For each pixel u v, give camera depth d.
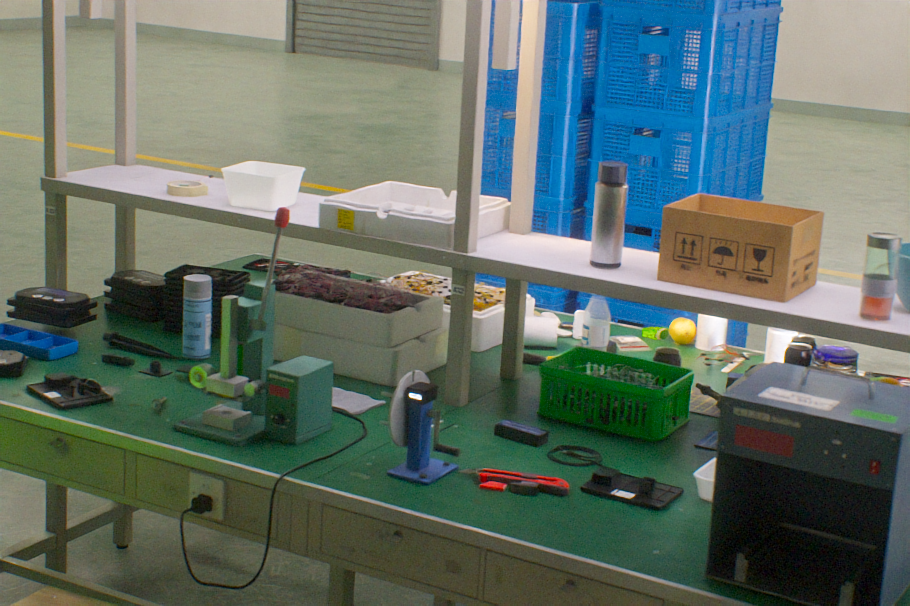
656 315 6.005
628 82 5.906
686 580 2.788
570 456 3.357
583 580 2.851
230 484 3.218
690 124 5.815
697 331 4.214
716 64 5.759
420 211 3.867
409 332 3.803
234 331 3.349
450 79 15.823
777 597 2.744
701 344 4.201
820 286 3.432
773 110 14.789
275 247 3.351
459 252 3.557
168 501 3.308
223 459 3.231
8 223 8.559
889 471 2.596
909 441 2.634
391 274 7.936
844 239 9.360
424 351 3.840
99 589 4.026
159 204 3.945
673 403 3.634
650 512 3.081
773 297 3.282
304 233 3.745
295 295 3.864
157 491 3.318
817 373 2.875
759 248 3.278
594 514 3.055
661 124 5.870
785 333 4.046
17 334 3.913
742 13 5.865
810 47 14.524
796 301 3.292
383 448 3.341
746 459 2.883
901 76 14.176
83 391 3.538
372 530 3.063
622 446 3.435
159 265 7.854
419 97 14.400
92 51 16.323
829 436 2.635
